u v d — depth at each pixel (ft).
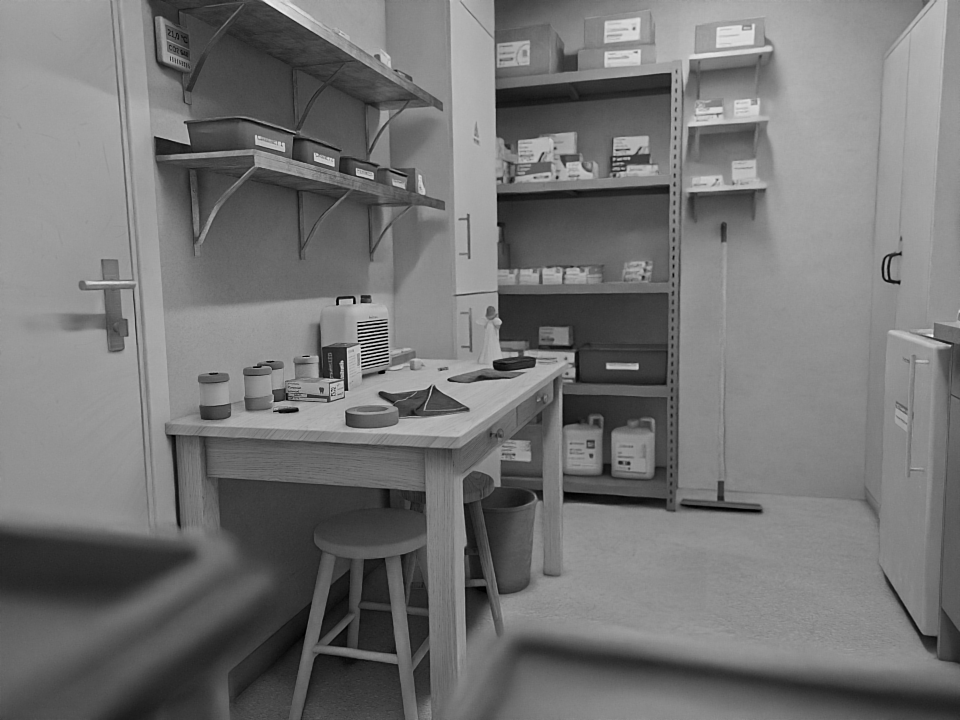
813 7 10.865
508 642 0.988
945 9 7.982
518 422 6.802
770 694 0.919
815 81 10.959
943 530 6.626
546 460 8.556
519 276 11.970
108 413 4.902
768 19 11.044
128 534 1.110
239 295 6.259
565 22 11.861
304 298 7.279
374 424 5.014
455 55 9.000
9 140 4.197
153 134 5.272
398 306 9.394
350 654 5.765
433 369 8.108
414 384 7.015
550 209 12.251
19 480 4.283
